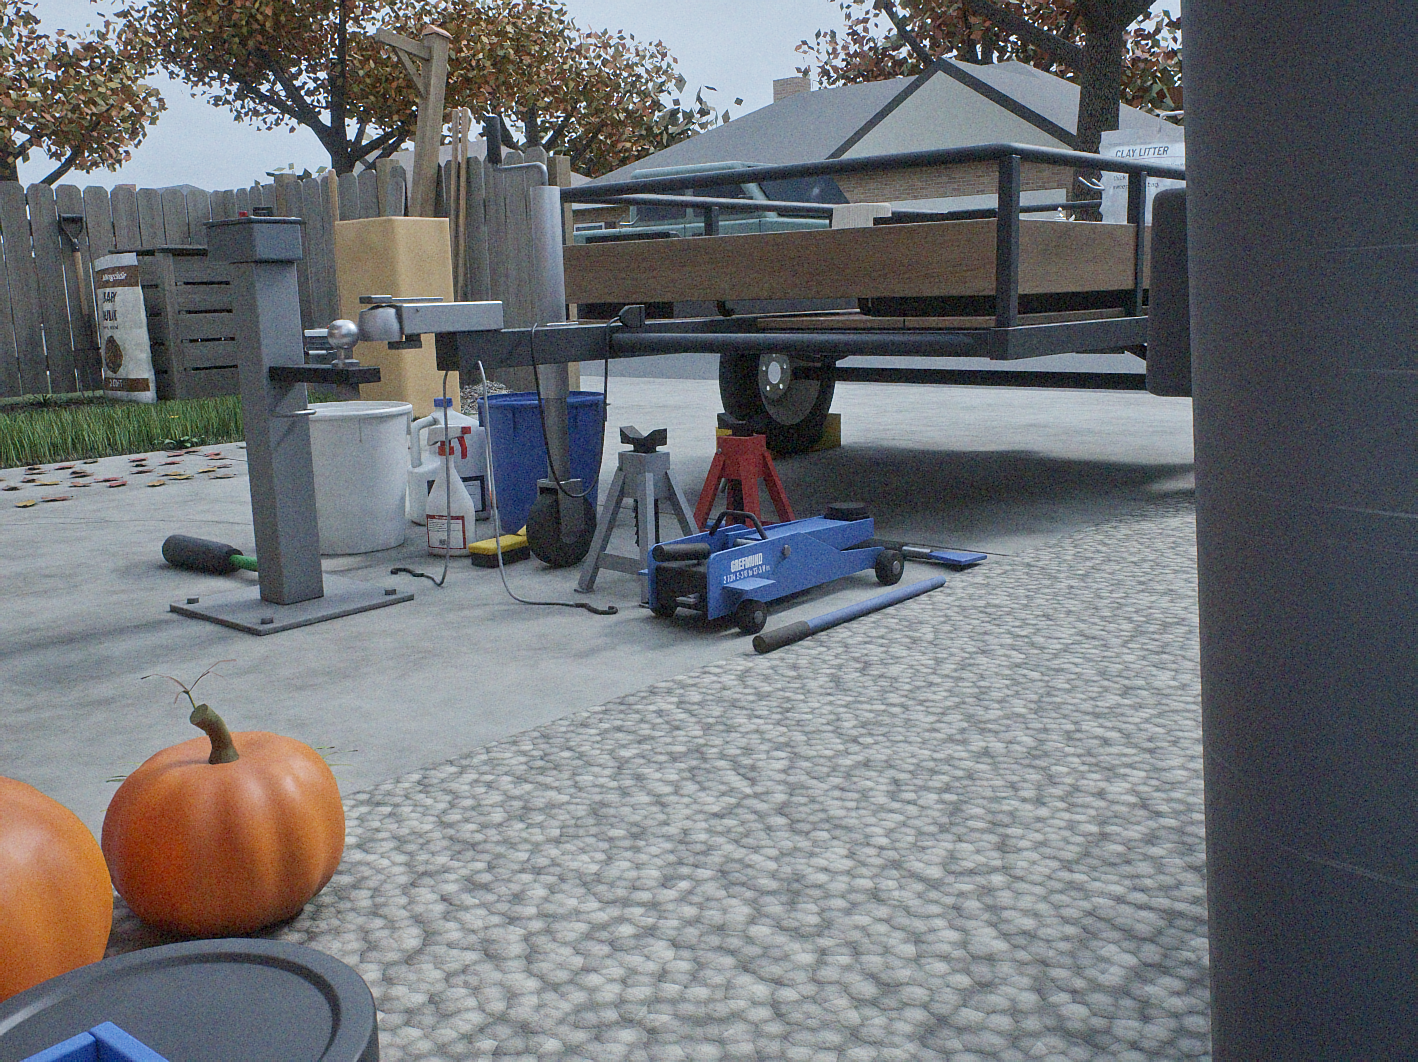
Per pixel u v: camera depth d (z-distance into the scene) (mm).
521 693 1714
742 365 3845
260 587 2234
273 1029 600
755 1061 884
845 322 2605
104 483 3853
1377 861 243
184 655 1944
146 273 7045
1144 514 2885
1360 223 222
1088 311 2691
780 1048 898
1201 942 1025
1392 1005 247
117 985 642
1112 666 1761
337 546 2671
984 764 1416
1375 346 224
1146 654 1813
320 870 1084
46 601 2326
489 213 6257
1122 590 2189
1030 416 5035
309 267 7331
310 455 2199
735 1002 958
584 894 1136
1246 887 272
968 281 2417
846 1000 956
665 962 1017
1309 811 252
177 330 7005
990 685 1693
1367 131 218
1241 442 251
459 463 2990
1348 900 250
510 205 6150
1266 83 231
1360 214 221
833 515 2311
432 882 1167
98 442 4600
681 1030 923
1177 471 3509
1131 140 3285
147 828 1023
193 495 3563
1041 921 1066
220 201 7821
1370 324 224
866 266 2558
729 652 1880
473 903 1125
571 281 3109
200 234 7746
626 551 2632
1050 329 2496
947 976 985
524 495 2802
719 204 3564
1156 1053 880
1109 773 1381
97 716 1666
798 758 1450
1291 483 241
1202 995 950
